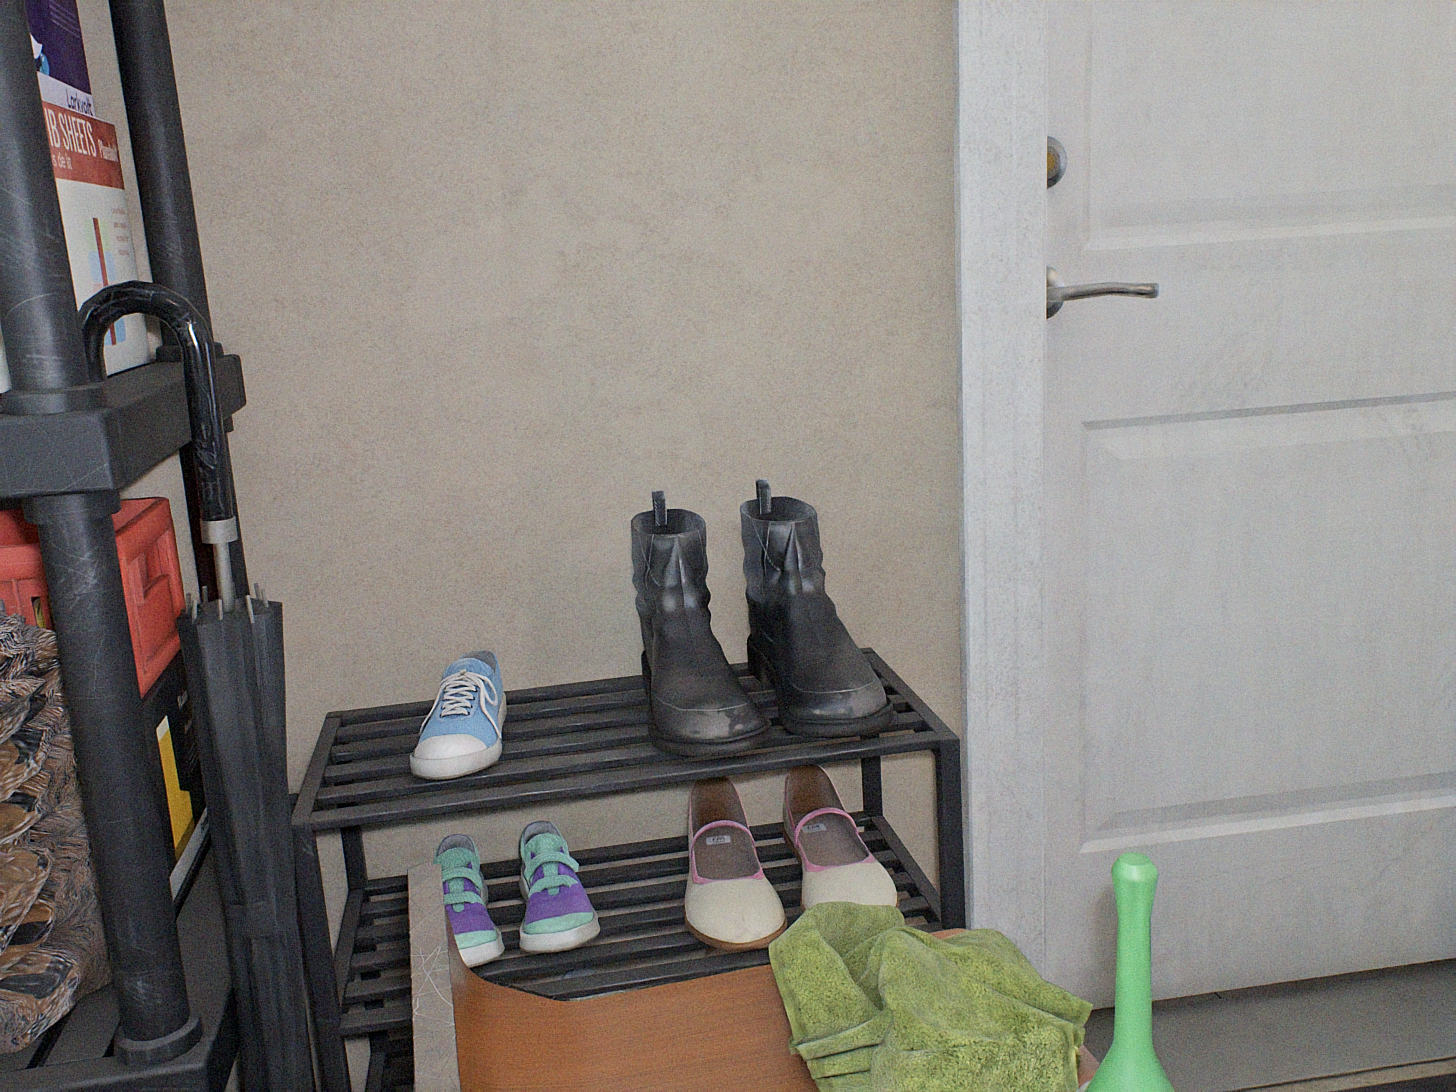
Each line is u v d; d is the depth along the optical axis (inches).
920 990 31.57
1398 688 69.31
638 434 52.38
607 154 49.94
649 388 52.07
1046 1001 33.01
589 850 54.14
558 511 52.48
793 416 53.30
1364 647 68.45
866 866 48.21
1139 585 65.54
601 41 49.06
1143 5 59.50
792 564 48.78
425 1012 28.23
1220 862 69.65
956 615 56.36
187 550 50.37
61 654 33.01
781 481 53.79
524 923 47.20
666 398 52.27
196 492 47.21
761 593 49.89
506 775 44.14
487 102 48.83
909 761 57.43
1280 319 63.76
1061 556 64.43
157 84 44.30
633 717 48.55
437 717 45.31
